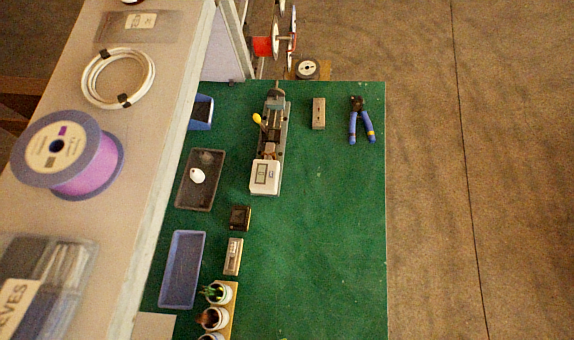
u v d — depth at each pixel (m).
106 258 0.566
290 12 1.572
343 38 2.220
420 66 2.063
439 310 1.528
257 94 1.159
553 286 1.528
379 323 0.838
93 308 0.536
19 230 0.604
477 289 1.546
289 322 0.861
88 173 0.578
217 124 1.128
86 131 0.582
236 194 1.017
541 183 1.706
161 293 0.904
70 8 2.616
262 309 0.880
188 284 0.924
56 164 0.561
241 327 0.869
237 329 0.868
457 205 1.704
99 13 0.808
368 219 0.943
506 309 1.507
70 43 0.778
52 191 0.624
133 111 0.683
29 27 2.566
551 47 2.008
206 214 1.002
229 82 1.191
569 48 1.991
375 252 0.905
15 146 0.584
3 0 2.682
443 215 1.692
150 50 0.745
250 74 1.220
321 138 1.062
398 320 1.529
